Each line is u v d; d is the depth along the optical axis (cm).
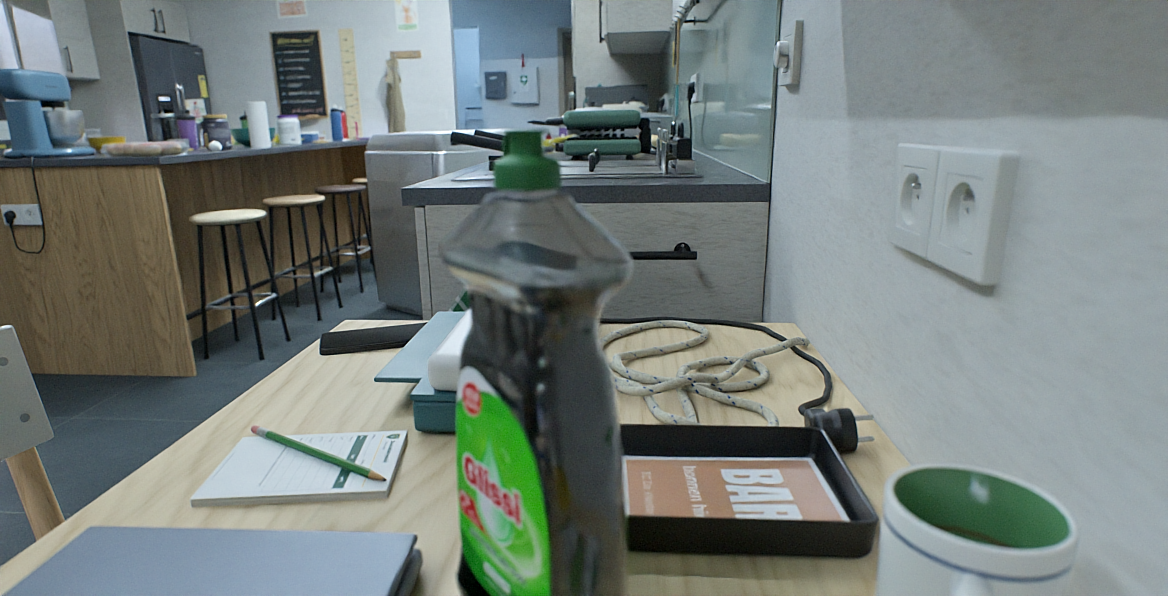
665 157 130.9
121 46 555.7
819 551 42.9
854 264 69.7
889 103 60.5
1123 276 31.9
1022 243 40.0
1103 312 33.2
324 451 56.4
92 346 289.2
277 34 634.8
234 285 373.6
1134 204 31.2
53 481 203.5
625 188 112.3
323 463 55.8
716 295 115.8
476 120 1036.7
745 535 43.0
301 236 451.5
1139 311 30.9
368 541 41.9
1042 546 32.3
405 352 73.7
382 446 58.6
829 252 78.4
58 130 287.6
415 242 355.8
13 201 273.9
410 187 116.7
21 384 72.6
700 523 43.0
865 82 66.6
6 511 187.8
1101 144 33.4
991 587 28.6
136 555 40.8
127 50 556.1
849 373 71.1
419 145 338.6
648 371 76.6
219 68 650.0
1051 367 37.2
